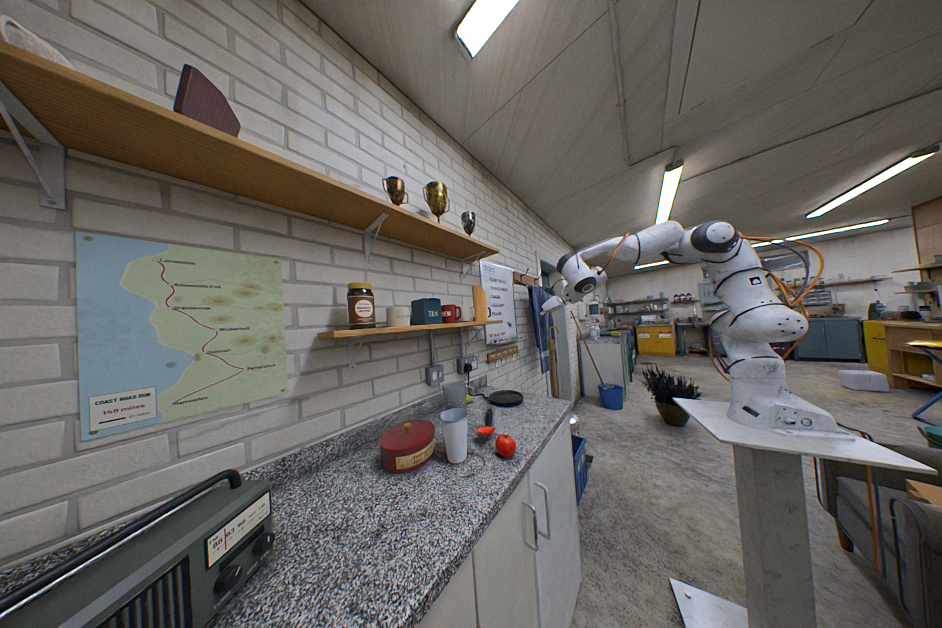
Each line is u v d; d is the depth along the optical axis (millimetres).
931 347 1816
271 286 588
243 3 585
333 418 684
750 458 636
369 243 813
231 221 540
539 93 1049
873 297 3798
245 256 553
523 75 964
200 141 394
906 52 954
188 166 447
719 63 955
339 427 695
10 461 331
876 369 2878
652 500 1333
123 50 435
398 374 873
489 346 1399
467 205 1327
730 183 1947
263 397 559
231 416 518
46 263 364
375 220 727
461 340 1153
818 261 4172
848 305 3970
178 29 493
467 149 1359
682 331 5577
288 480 566
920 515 617
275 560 365
